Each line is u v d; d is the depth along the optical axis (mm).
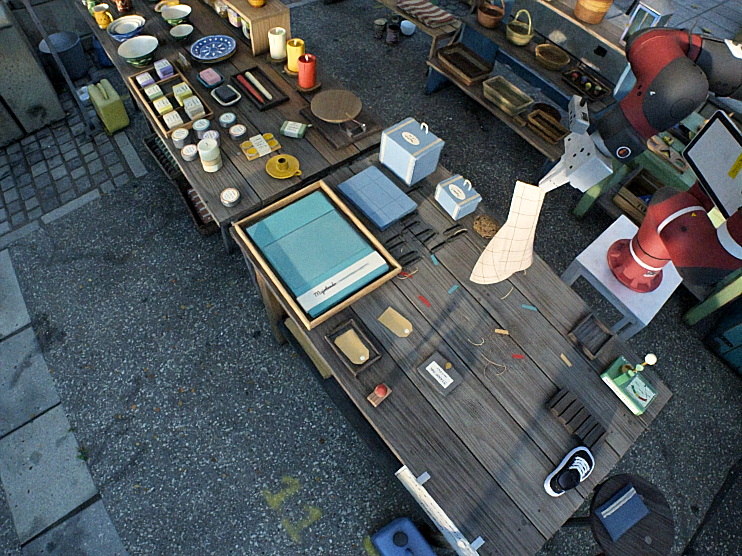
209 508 1588
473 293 1260
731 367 2056
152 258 2156
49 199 2309
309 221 1327
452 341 1179
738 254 880
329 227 1320
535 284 1291
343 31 3362
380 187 1415
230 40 1852
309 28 3358
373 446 1549
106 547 1469
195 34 1938
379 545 1379
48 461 1606
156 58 1824
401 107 2890
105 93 2413
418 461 1010
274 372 1908
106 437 1685
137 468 1636
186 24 1985
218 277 2130
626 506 1242
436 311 1223
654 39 659
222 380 1868
